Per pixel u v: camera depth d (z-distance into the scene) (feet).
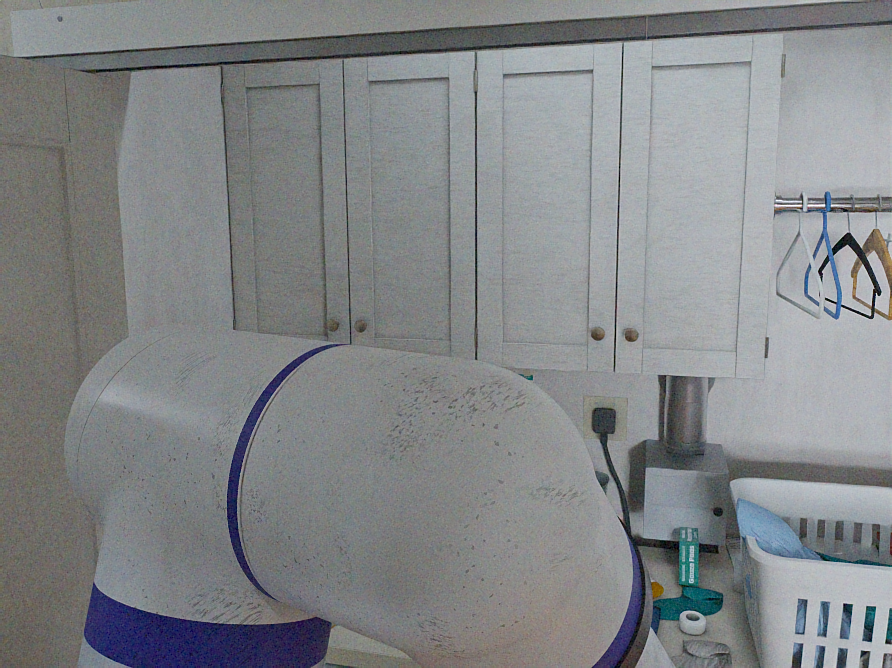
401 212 5.833
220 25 3.815
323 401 1.115
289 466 1.083
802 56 6.079
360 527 0.998
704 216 5.290
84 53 4.049
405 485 0.982
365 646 5.086
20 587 3.817
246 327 6.287
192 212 5.703
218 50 3.869
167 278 5.436
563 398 6.990
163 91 5.322
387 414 1.047
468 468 0.982
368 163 5.812
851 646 4.382
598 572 1.134
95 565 4.273
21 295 3.747
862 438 6.399
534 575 0.997
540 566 0.999
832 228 6.214
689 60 5.139
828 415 6.439
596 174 5.403
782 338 6.438
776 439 6.574
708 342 5.411
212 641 1.220
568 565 1.035
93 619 1.288
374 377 1.123
